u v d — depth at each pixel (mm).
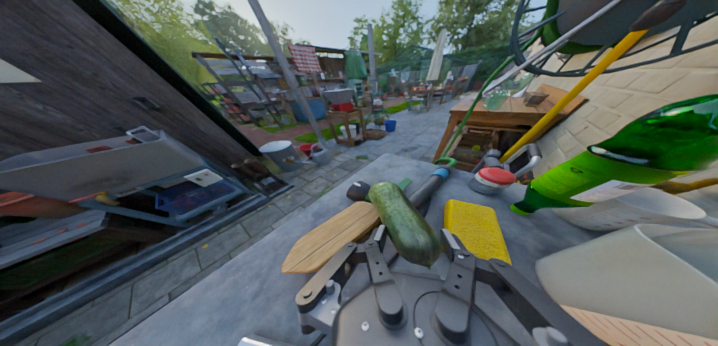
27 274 751
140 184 811
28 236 735
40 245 681
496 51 7440
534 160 485
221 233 1080
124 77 896
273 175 1483
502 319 138
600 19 250
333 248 170
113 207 778
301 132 3347
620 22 243
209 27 23962
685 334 79
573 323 54
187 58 8106
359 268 185
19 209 721
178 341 141
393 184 196
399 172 368
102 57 822
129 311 719
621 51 225
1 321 683
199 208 1112
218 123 1779
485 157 475
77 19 737
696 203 241
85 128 876
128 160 743
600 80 639
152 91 992
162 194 1104
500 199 266
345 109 1957
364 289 75
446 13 14950
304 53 1711
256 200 1333
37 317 670
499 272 80
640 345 98
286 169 1768
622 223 174
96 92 853
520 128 932
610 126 469
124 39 1122
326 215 264
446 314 55
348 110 2010
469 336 52
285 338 138
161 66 1246
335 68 4564
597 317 114
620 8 235
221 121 1714
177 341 141
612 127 460
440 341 51
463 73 7688
